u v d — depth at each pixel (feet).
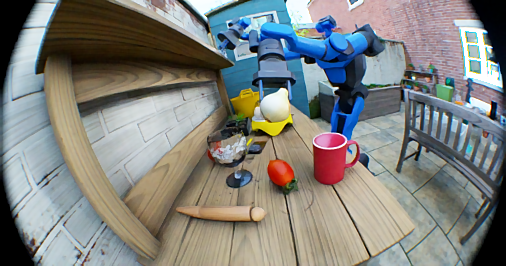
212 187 1.293
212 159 1.624
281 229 0.749
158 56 1.129
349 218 0.650
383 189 0.704
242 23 2.236
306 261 0.507
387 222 0.489
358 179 0.895
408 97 2.448
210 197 1.163
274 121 1.158
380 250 0.375
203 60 2.075
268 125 2.051
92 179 0.402
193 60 1.858
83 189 0.349
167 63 1.439
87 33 0.252
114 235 0.540
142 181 0.860
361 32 1.362
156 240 0.687
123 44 0.582
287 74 1.205
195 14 2.863
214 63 2.618
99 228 0.448
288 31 1.267
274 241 0.681
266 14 3.605
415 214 1.813
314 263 0.483
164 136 1.533
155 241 0.674
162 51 1.060
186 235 0.796
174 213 1.020
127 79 0.829
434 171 2.325
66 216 0.233
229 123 2.795
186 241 0.746
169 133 1.631
